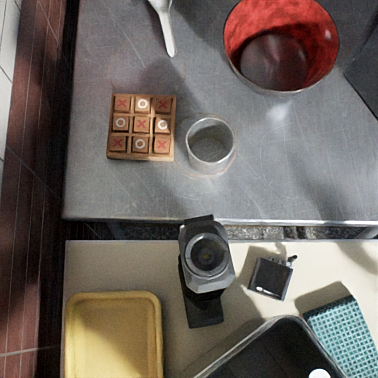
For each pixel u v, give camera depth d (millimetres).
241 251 761
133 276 752
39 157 751
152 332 728
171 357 725
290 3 781
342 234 1495
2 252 601
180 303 743
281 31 825
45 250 786
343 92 822
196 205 777
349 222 773
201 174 789
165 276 752
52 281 826
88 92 821
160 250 761
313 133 805
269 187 784
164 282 750
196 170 784
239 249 762
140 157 781
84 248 761
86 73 828
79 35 845
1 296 597
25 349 685
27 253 697
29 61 695
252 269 755
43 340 773
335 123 809
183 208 776
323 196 781
